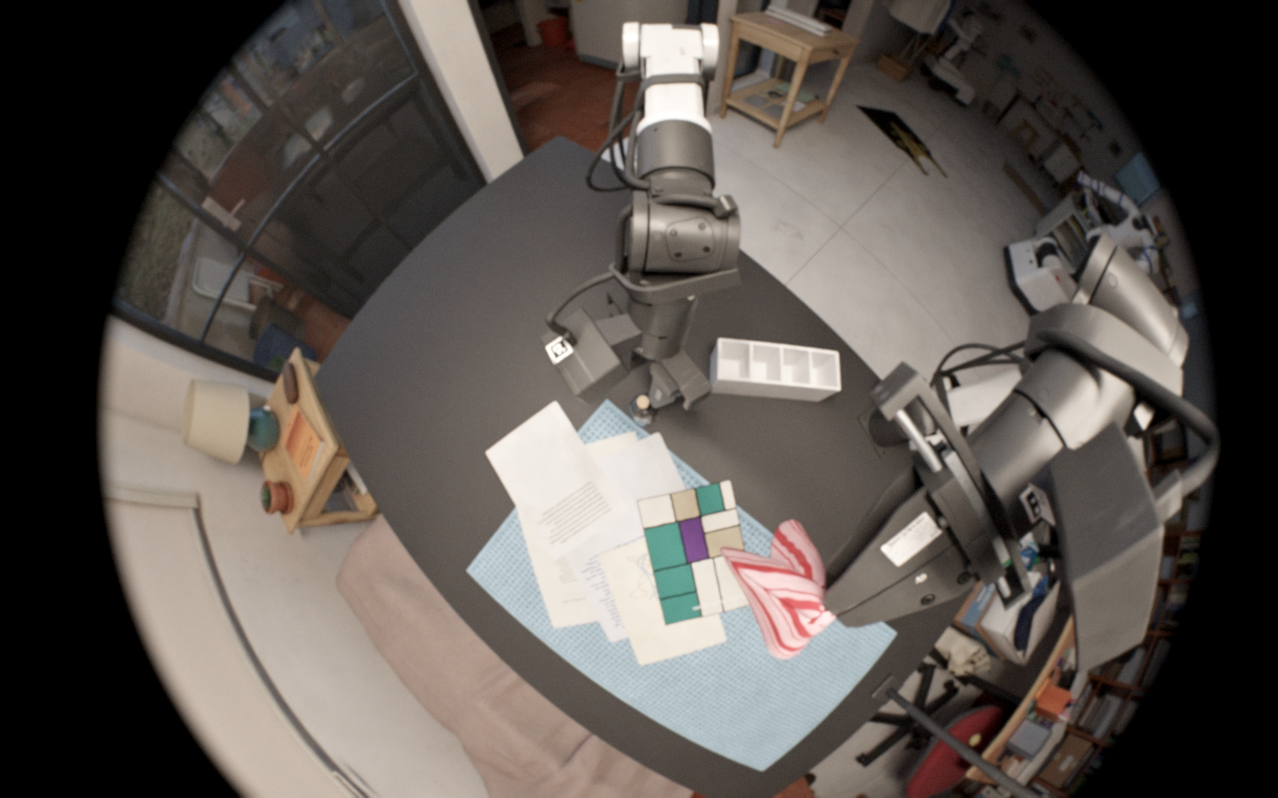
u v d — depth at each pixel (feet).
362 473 1.846
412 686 2.087
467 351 1.968
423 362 1.960
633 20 3.882
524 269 2.052
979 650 3.006
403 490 1.835
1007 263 4.611
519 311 2.006
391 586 2.338
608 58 5.141
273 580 1.794
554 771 1.927
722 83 4.535
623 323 1.004
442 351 1.970
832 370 1.723
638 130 0.711
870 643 1.689
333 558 2.884
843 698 1.633
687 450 1.884
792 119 4.613
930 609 1.717
